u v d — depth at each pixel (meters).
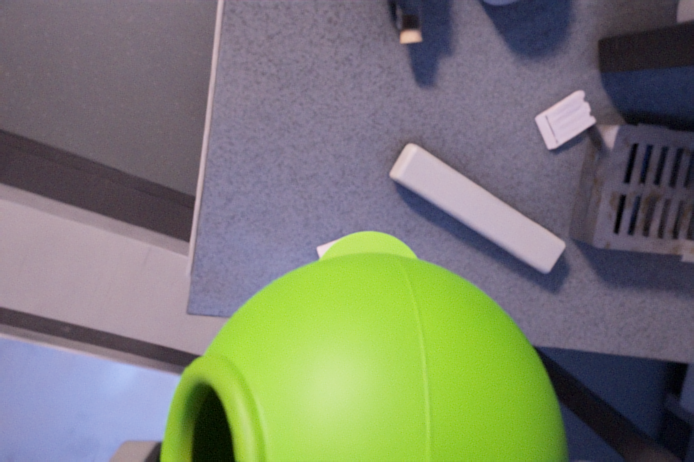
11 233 0.966
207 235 0.444
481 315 0.086
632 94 0.503
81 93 1.238
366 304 0.081
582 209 0.501
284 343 0.079
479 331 0.082
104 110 1.253
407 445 0.071
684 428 1.678
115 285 1.017
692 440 1.632
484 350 0.080
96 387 0.418
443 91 0.464
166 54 1.259
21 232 0.969
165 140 1.291
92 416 0.421
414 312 0.080
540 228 0.486
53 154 1.061
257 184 0.445
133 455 0.093
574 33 0.480
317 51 0.436
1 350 0.399
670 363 1.732
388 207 0.473
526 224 0.481
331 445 0.071
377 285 0.084
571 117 0.488
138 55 1.247
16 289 0.984
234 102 0.429
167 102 1.277
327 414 0.072
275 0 0.422
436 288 0.086
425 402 0.073
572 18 0.477
